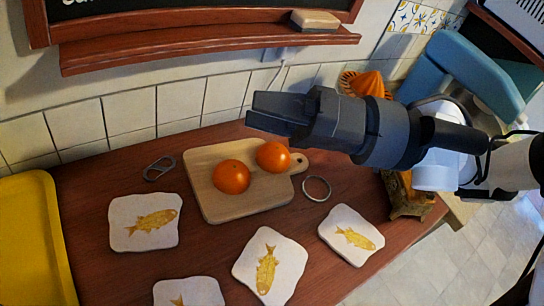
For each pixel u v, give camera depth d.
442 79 0.737
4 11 0.255
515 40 0.722
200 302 0.414
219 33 0.430
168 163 0.569
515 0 0.706
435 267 1.663
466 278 1.663
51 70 0.361
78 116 0.443
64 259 0.378
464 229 1.948
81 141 0.485
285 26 0.507
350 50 0.728
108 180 0.507
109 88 0.449
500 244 1.956
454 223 0.705
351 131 0.306
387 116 0.316
